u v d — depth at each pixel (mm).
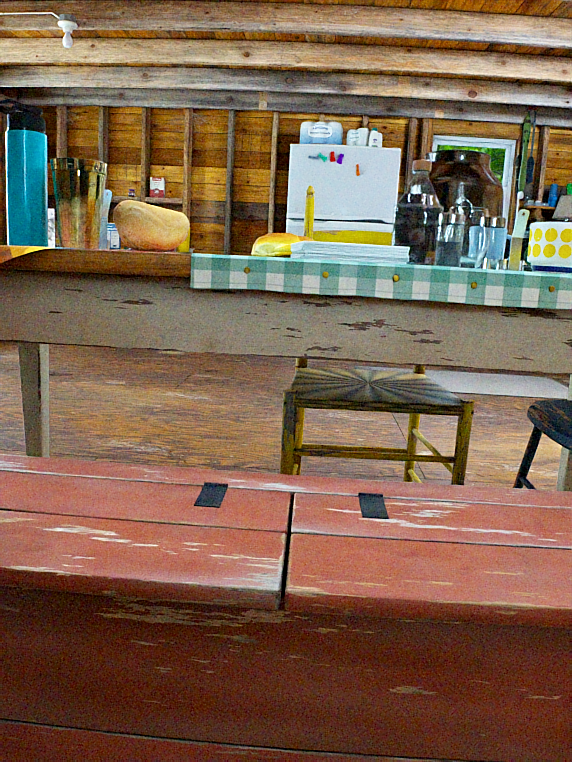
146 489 736
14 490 707
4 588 566
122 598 560
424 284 778
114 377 3552
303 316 859
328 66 3896
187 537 614
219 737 588
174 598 530
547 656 550
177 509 682
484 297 777
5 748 607
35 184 1034
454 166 1331
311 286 786
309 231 1644
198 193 5469
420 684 563
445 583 547
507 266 1168
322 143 4696
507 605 516
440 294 779
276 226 5493
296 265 782
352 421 2821
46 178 1058
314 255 848
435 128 5105
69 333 882
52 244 1404
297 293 852
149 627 565
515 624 519
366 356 866
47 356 1660
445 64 3851
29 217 1039
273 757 589
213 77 4516
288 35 3774
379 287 782
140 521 650
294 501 725
